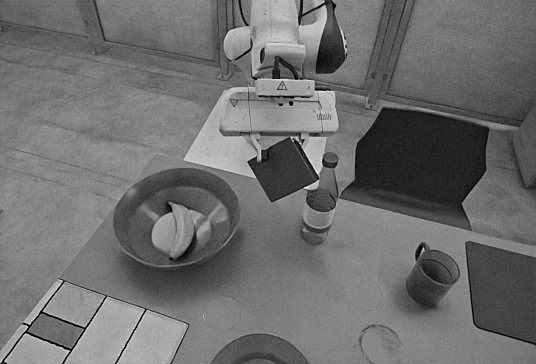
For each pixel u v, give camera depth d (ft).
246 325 2.393
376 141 4.125
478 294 2.601
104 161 6.815
